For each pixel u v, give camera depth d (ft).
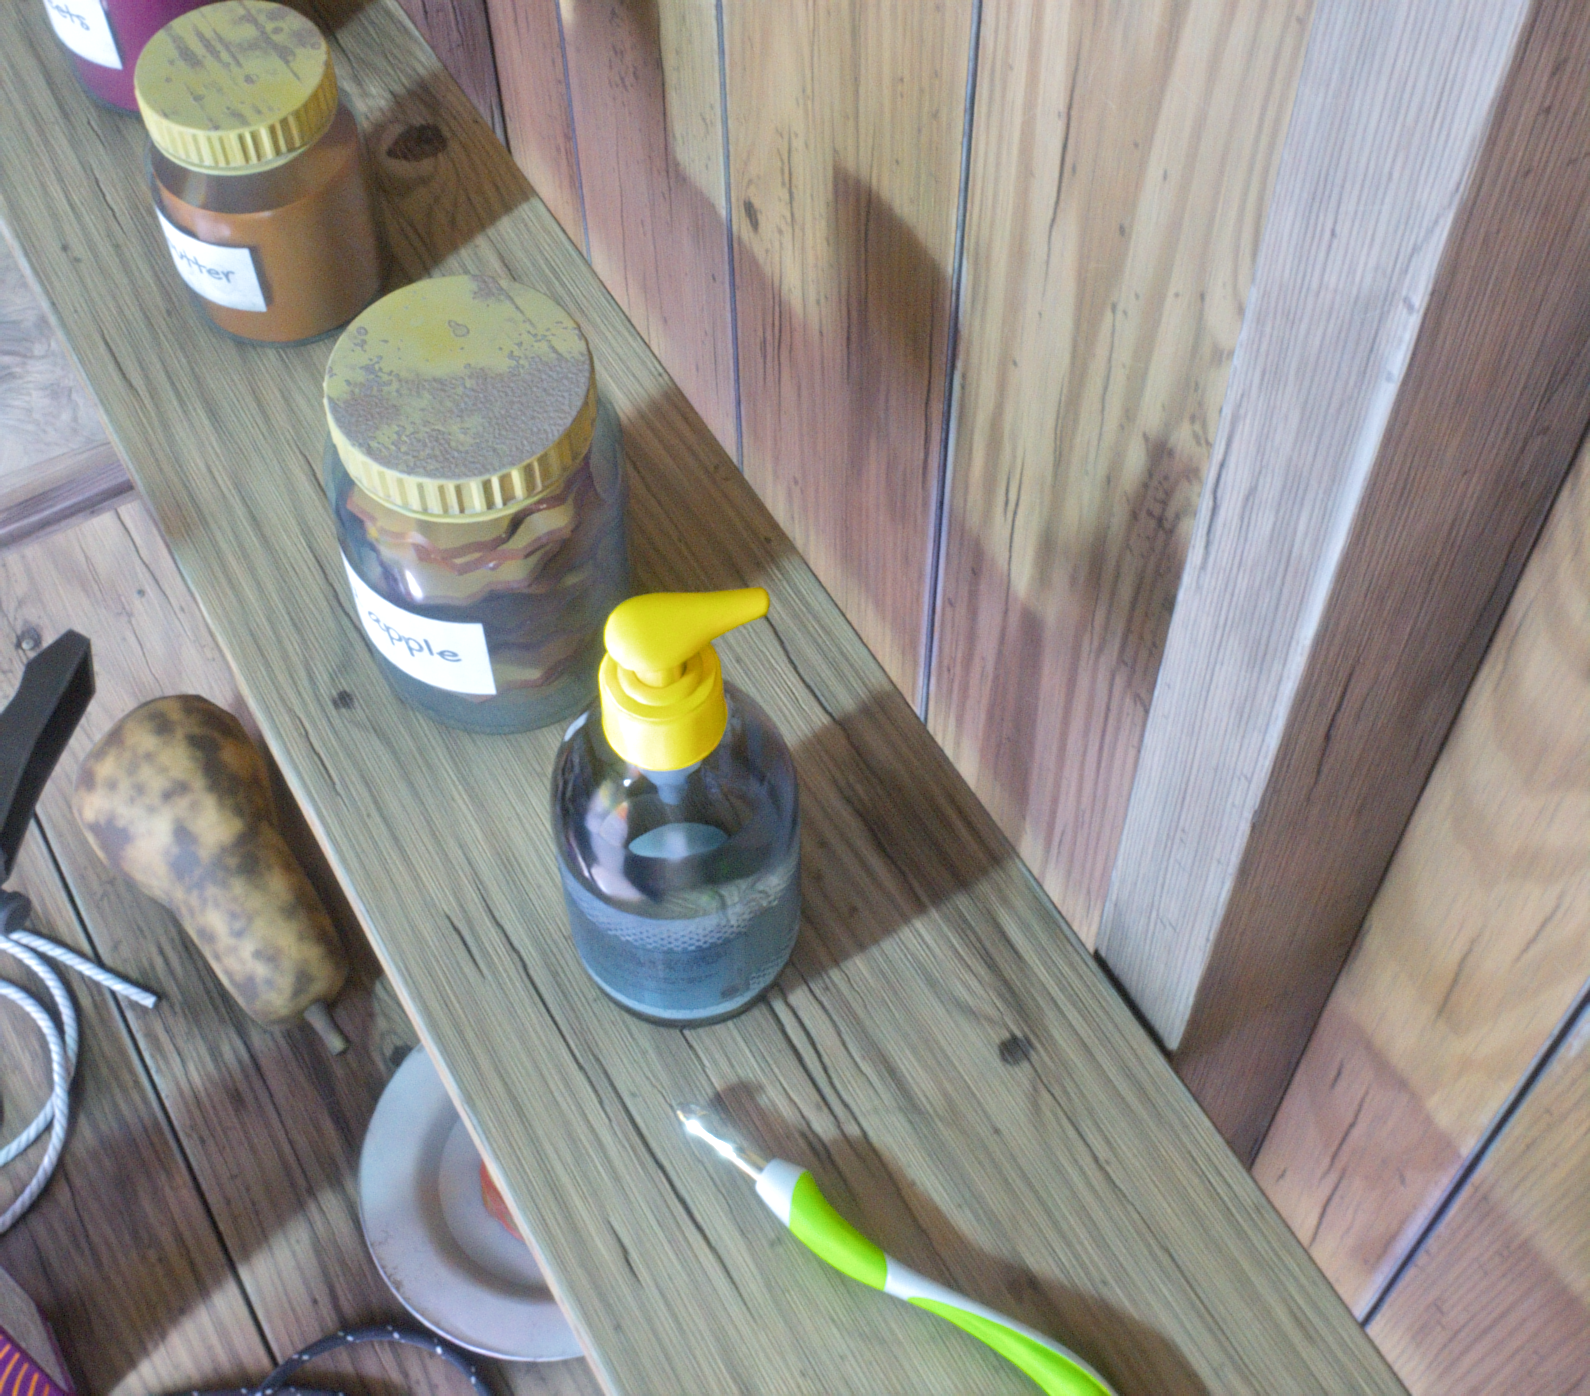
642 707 1.672
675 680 1.674
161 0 2.557
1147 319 1.884
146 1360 3.520
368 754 2.188
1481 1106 1.961
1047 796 2.603
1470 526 1.435
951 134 2.068
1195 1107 1.957
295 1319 3.554
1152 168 1.769
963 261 2.166
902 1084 1.977
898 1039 2.001
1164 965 1.917
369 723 2.208
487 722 2.206
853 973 2.040
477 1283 3.533
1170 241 1.793
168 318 2.527
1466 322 1.213
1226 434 1.417
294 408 2.446
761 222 2.627
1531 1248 1.994
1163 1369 1.829
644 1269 1.887
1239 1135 2.372
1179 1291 1.865
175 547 2.340
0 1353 3.158
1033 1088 1.971
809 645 2.249
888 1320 1.857
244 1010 3.864
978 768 2.780
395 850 2.125
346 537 1.996
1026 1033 2.001
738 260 2.760
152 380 2.474
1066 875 2.662
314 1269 3.600
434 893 2.098
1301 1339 1.840
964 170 2.083
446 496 1.891
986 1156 1.937
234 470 2.398
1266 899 1.799
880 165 2.245
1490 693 1.660
